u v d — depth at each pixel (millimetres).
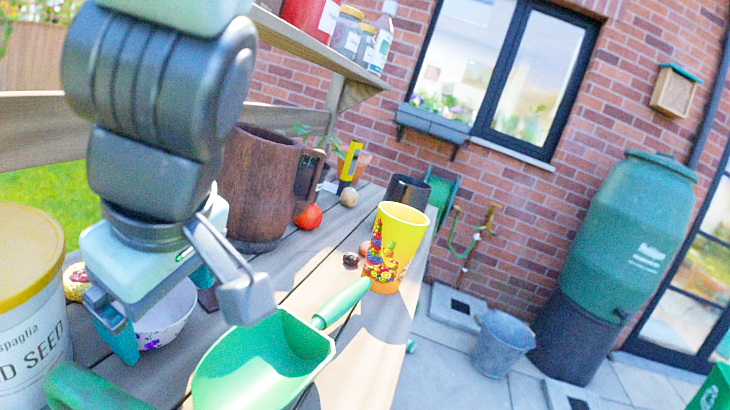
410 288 514
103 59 95
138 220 145
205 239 165
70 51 91
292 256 489
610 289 1404
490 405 1297
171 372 234
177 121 112
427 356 1510
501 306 2138
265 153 406
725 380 1034
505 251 2054
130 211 146
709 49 1479
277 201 439
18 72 2376
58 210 1565
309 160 650
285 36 369
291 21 468
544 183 1911
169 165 138
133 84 102
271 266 445
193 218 164
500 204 1999
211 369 232
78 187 1865
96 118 111
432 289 2147
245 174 407
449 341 1676
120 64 98
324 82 2088
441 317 1817
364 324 393
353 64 615
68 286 241
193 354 262
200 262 222
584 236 1579
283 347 302
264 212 426
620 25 1606
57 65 2858
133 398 135
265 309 161
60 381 118
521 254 2033
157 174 137
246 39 128
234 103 143
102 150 128
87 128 295
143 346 221
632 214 1341
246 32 125
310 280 445
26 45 2347
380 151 2102
